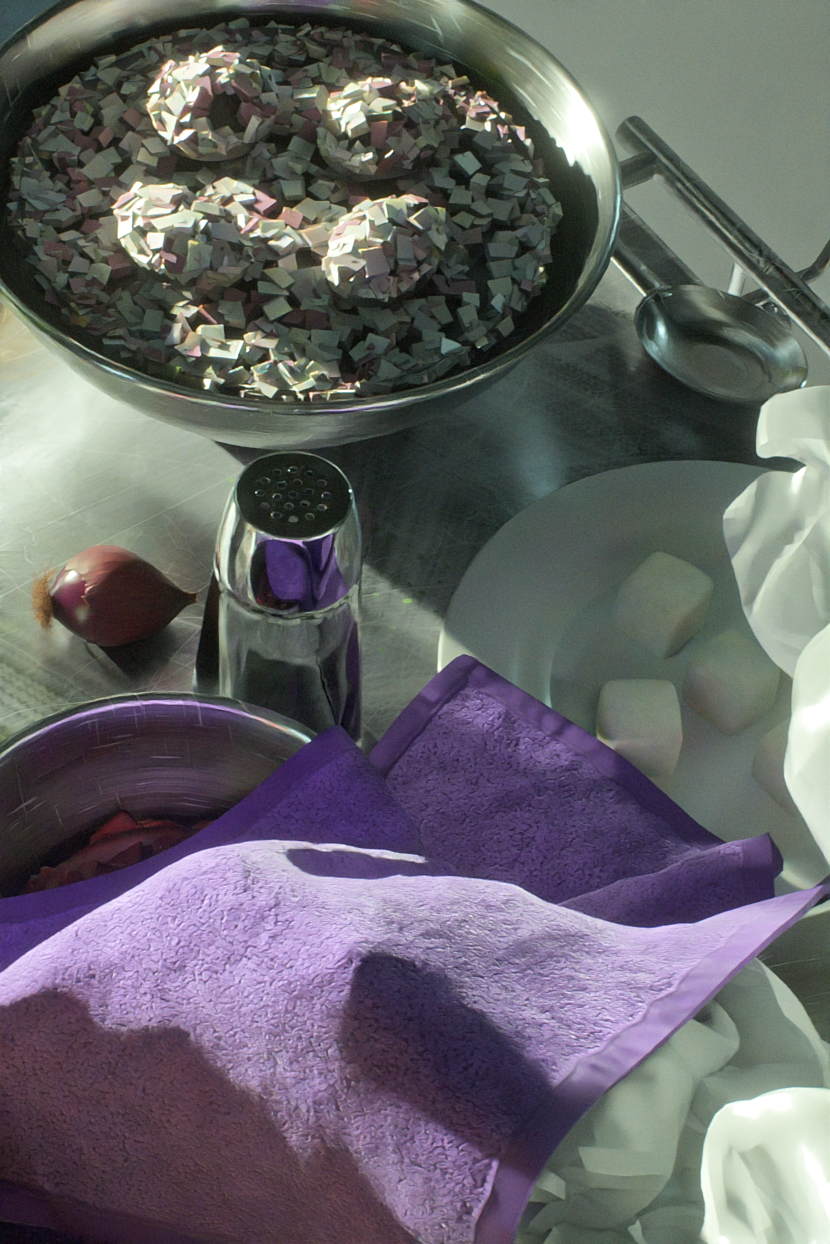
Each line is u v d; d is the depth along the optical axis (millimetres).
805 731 582
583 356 906
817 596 653
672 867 750
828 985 673
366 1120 547
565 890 759
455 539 852
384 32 910
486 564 827
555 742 783
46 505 846
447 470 870
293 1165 565
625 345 911
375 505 857
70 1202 598
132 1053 580
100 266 826
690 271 935
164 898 580
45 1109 595
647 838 768
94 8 884
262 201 845
